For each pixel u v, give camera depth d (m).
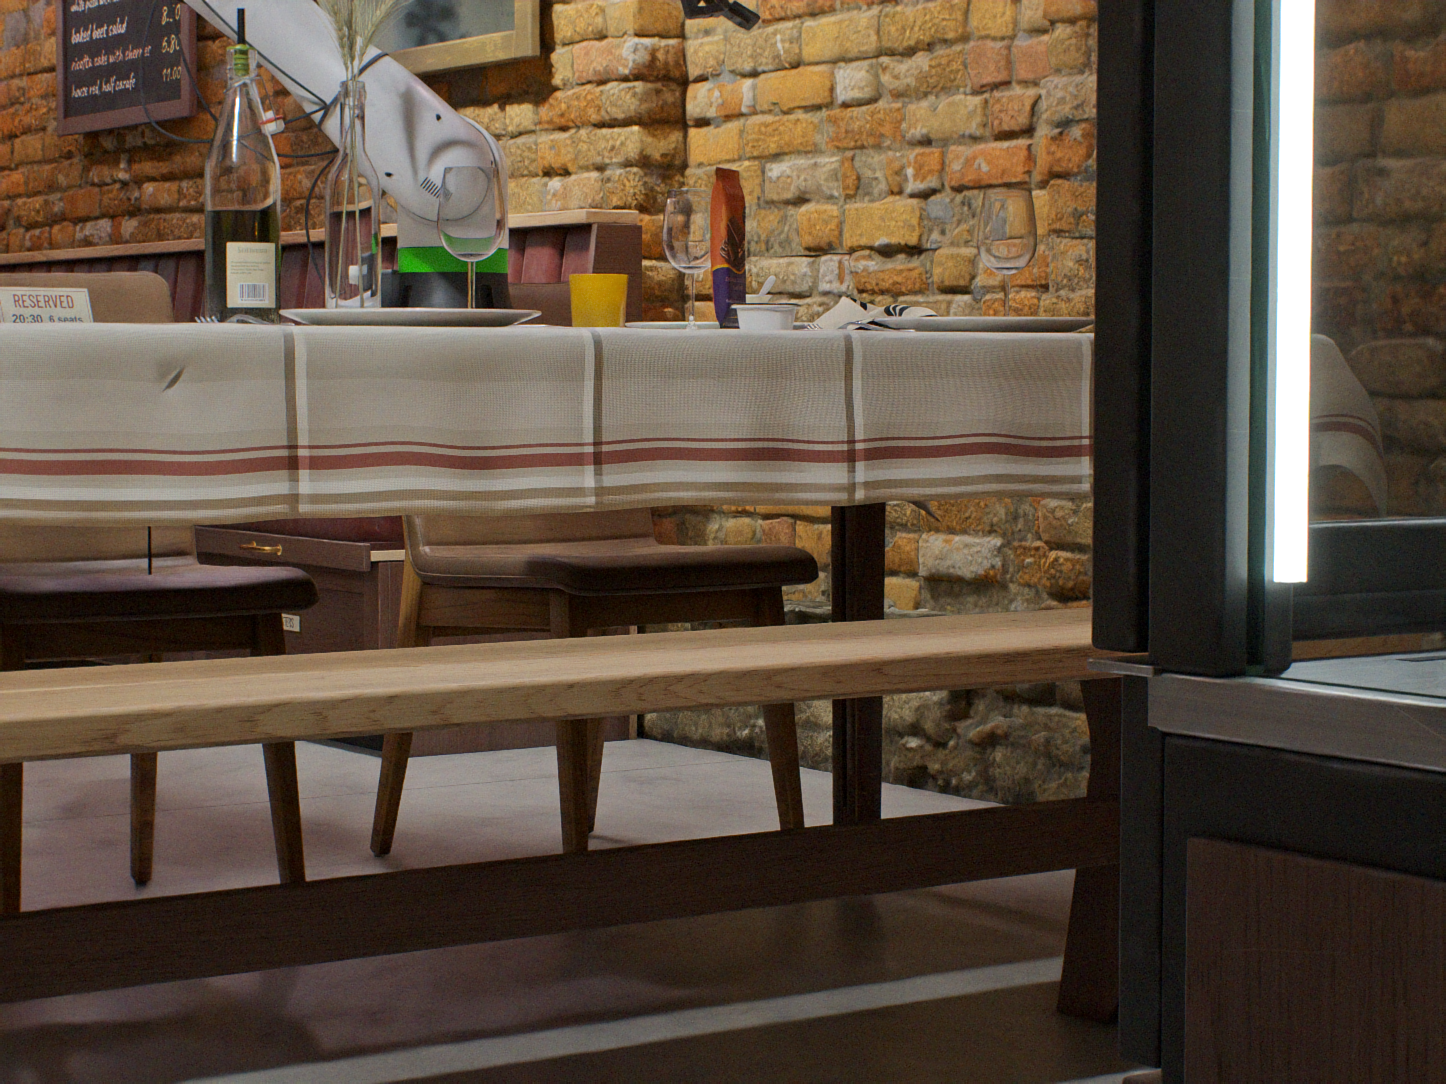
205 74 7.499
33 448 2.734
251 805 4.993
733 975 3.608
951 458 3.330
